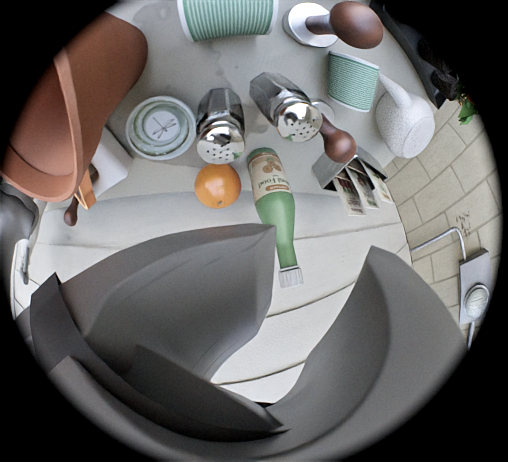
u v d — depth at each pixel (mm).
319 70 88
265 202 178
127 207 260
